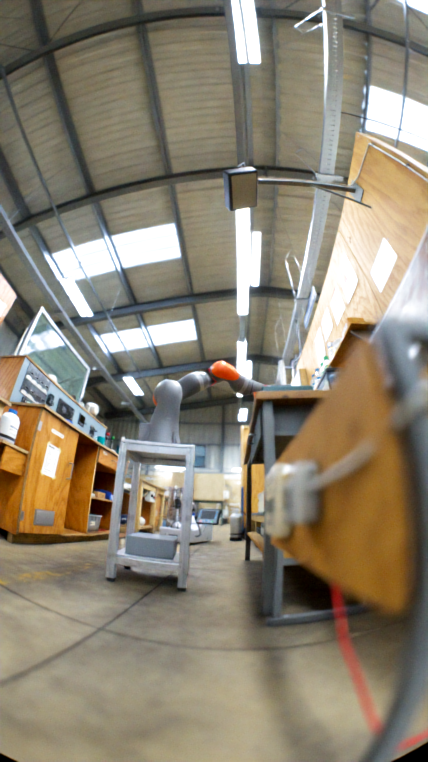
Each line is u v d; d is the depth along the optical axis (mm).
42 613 429
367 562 163
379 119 2694
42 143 3230
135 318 8042
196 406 12987
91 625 455
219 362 1812
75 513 1918
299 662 308
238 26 1158
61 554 1196
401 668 64
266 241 6076
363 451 205
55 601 541
